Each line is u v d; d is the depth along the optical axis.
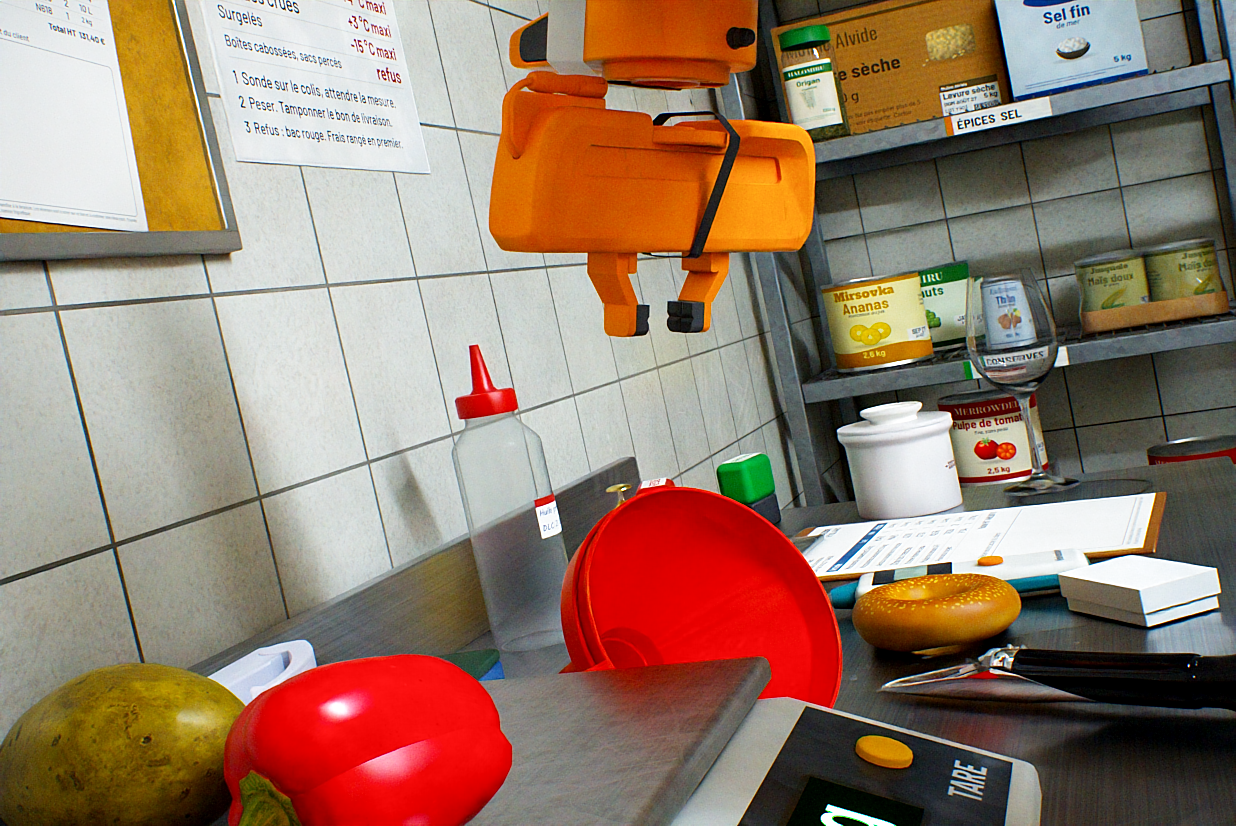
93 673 0.500
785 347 2.282
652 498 0.766
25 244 0.778
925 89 2.390
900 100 2.406
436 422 1.220
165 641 0.848
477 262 1.355
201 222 0.939
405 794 0.417
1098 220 2.558
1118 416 2.594
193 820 0.484
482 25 1.469
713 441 1.982
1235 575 0.934
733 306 2.211
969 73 2.363
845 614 1.013
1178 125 2.495
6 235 0.766
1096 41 2.237
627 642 0.818
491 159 1.430
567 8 0.712
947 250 2.647
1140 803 0.599
